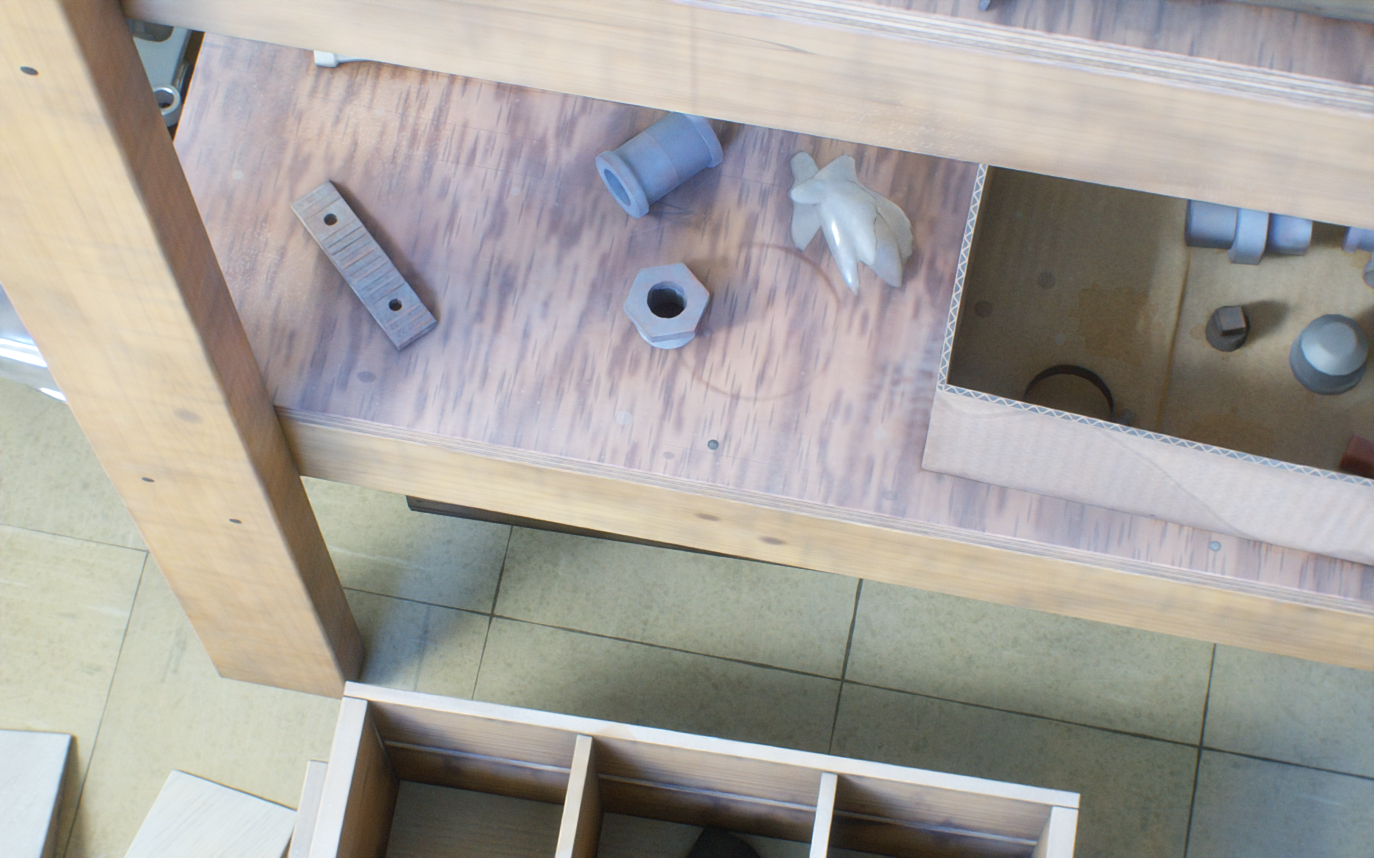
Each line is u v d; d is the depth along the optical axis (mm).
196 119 1594
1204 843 1881
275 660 1861
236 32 1146
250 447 1495
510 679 1927
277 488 1576
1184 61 1023
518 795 1879
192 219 1302
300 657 1842
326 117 1593
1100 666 1923
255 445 1506
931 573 1577
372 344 1546
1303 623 1534
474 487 1594
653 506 1565
